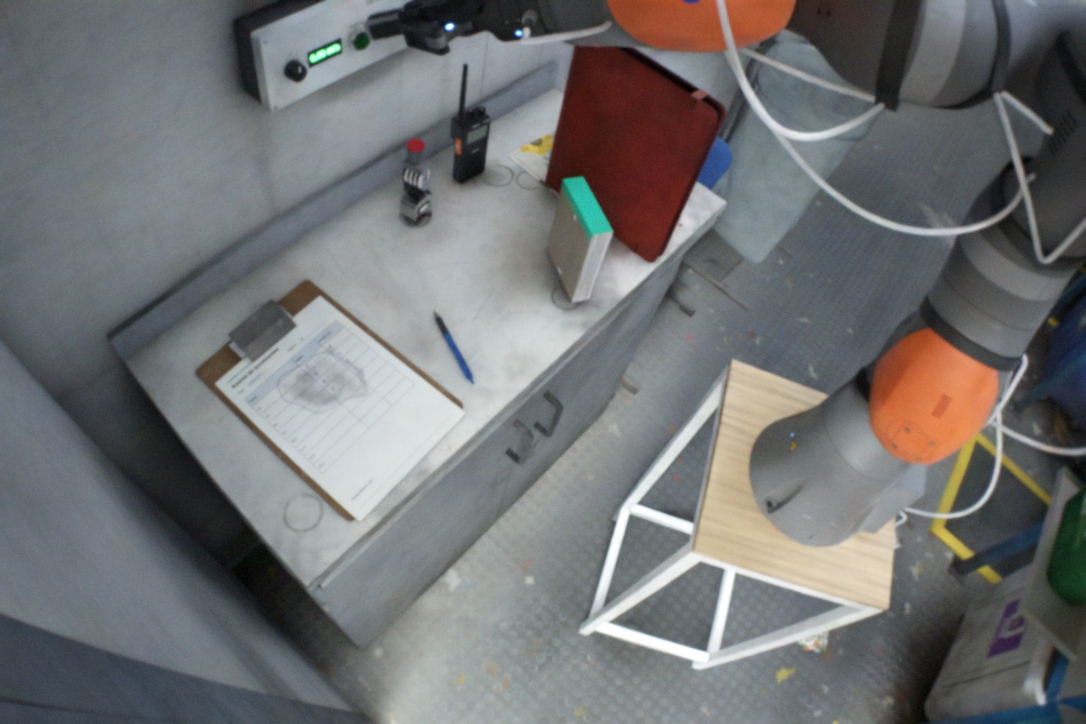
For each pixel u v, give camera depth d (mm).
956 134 3496
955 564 1959
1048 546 1223
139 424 999
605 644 1709
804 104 1746
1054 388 2275
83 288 739
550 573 1797
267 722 509
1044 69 439
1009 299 567
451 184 1141
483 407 920
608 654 1695
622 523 1768
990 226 553
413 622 1669
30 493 381
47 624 251
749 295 2455
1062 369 2111
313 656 1577
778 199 2793
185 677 396
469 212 1111
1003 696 1270
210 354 898
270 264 996
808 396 1148
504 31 521
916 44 416
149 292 846
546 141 1238
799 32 532
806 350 2357
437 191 1127
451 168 1162
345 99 917
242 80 743
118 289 793
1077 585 1095
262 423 853
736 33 456
